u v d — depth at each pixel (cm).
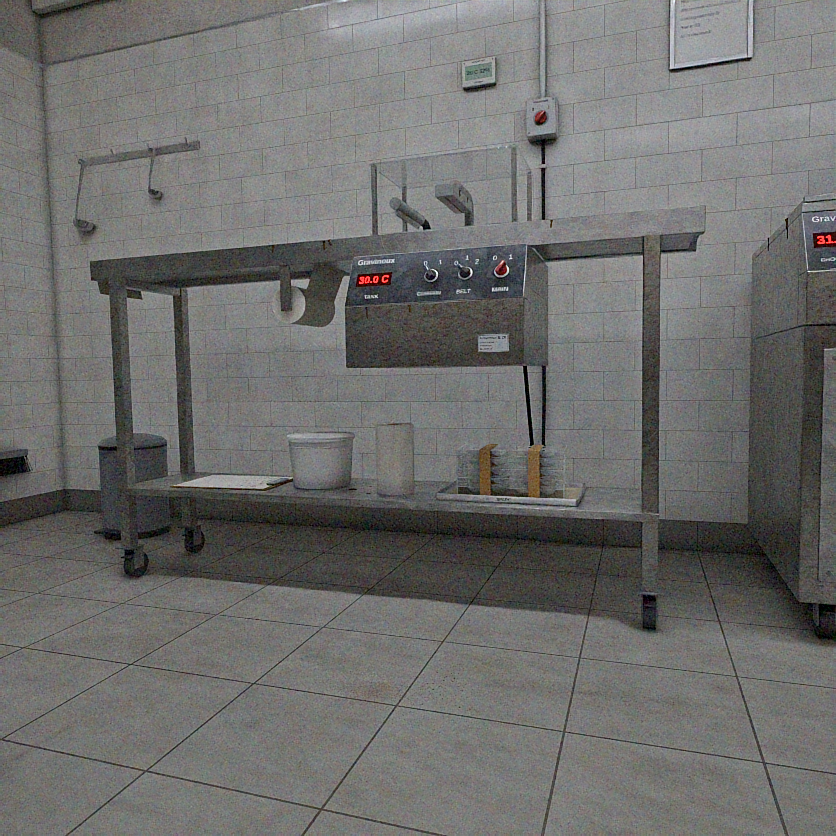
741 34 203.5
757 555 212.3
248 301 266.9
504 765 101.3
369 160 246.0
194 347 276.8
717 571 196.3
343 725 113.7
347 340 161.6
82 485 301.7
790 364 149.5
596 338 224.4
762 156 204.6
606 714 115.8
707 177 209.9
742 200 207.2
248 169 262.6
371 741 108.6
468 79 229.8
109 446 242.5
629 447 223.4
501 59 227.9
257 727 113.5
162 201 276.8
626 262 219.5
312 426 261.6
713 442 214.9
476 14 229.6
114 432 293.6
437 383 243.7
